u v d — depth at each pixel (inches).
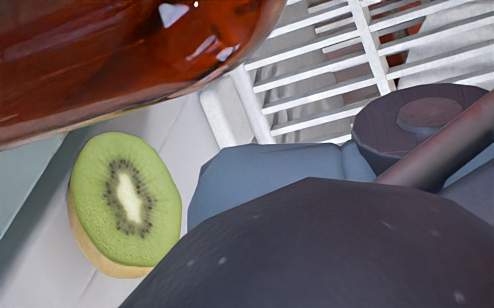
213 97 21.58
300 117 23.62
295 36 24.00
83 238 16.83
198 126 21.68
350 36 20.34
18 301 16.56
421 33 19.83
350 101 25.62
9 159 15.81
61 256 17.56
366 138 3.98
